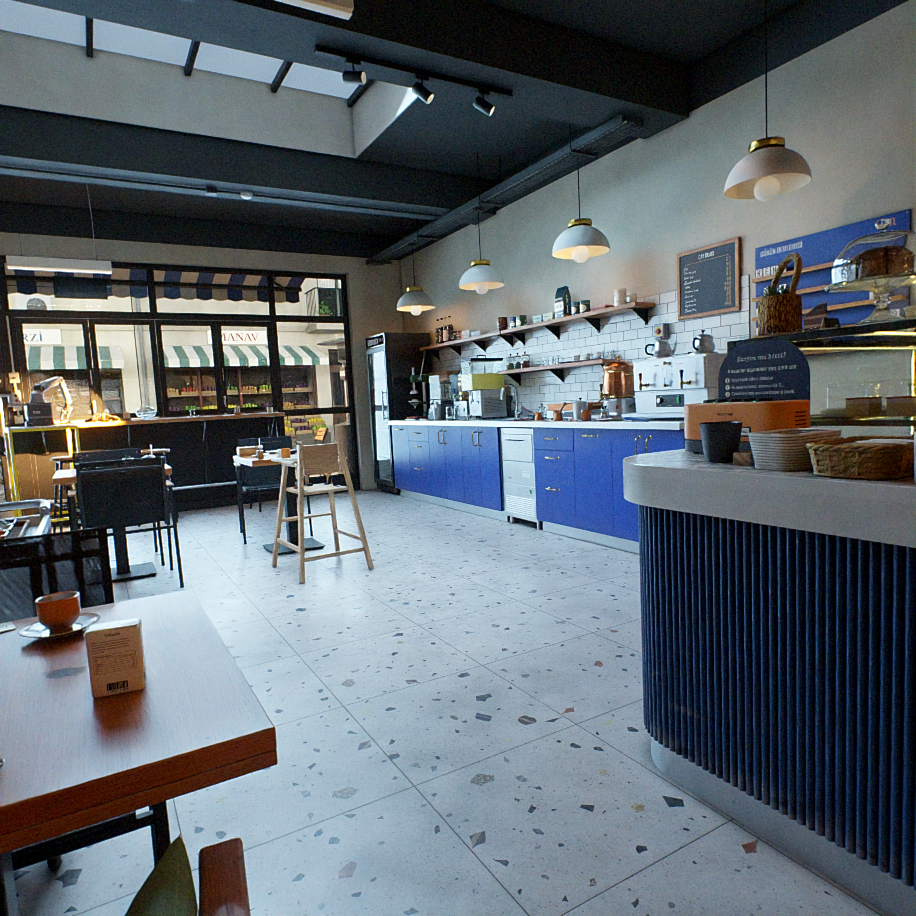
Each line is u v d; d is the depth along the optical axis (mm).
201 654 945
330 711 2332
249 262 7447
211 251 7235
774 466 1470
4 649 1008
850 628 1319
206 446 7417
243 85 5097
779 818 1528
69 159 4598
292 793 1846
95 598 1457
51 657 963
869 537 1231
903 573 1227
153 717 755
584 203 5310
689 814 1668
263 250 7519
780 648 1462
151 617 1130
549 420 5154
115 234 6754
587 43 3884
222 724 729
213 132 5006
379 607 3498
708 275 4310
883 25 3290
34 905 1469
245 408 7615
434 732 2146
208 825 1722
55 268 5740
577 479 4745
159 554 5116
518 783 1839
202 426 7377
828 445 1306
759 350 1904
